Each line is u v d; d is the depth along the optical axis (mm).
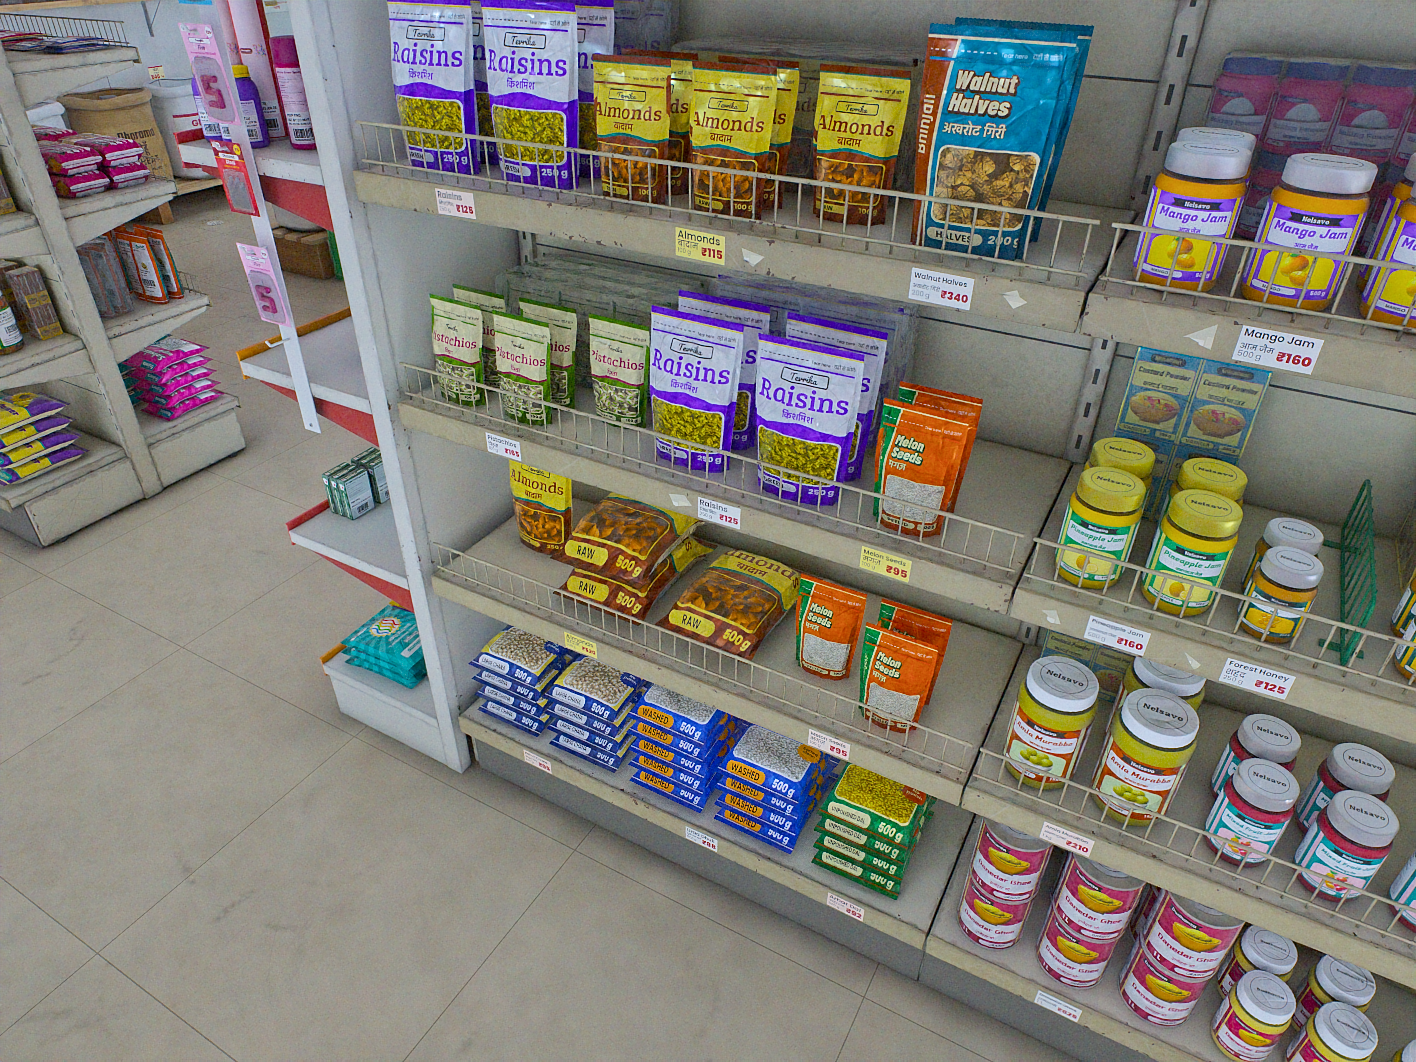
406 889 1718
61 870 1742
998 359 1311
